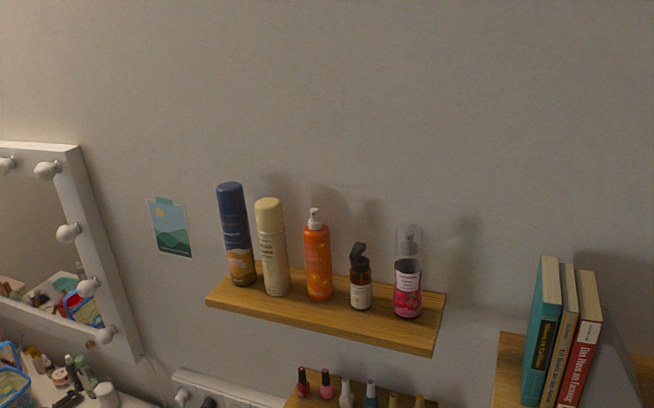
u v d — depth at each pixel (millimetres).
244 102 796
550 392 620
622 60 548
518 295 753
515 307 765
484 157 675
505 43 596
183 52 800
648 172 592
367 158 750
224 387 1176
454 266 776
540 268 644
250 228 924
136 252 1106
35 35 924
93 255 1107
